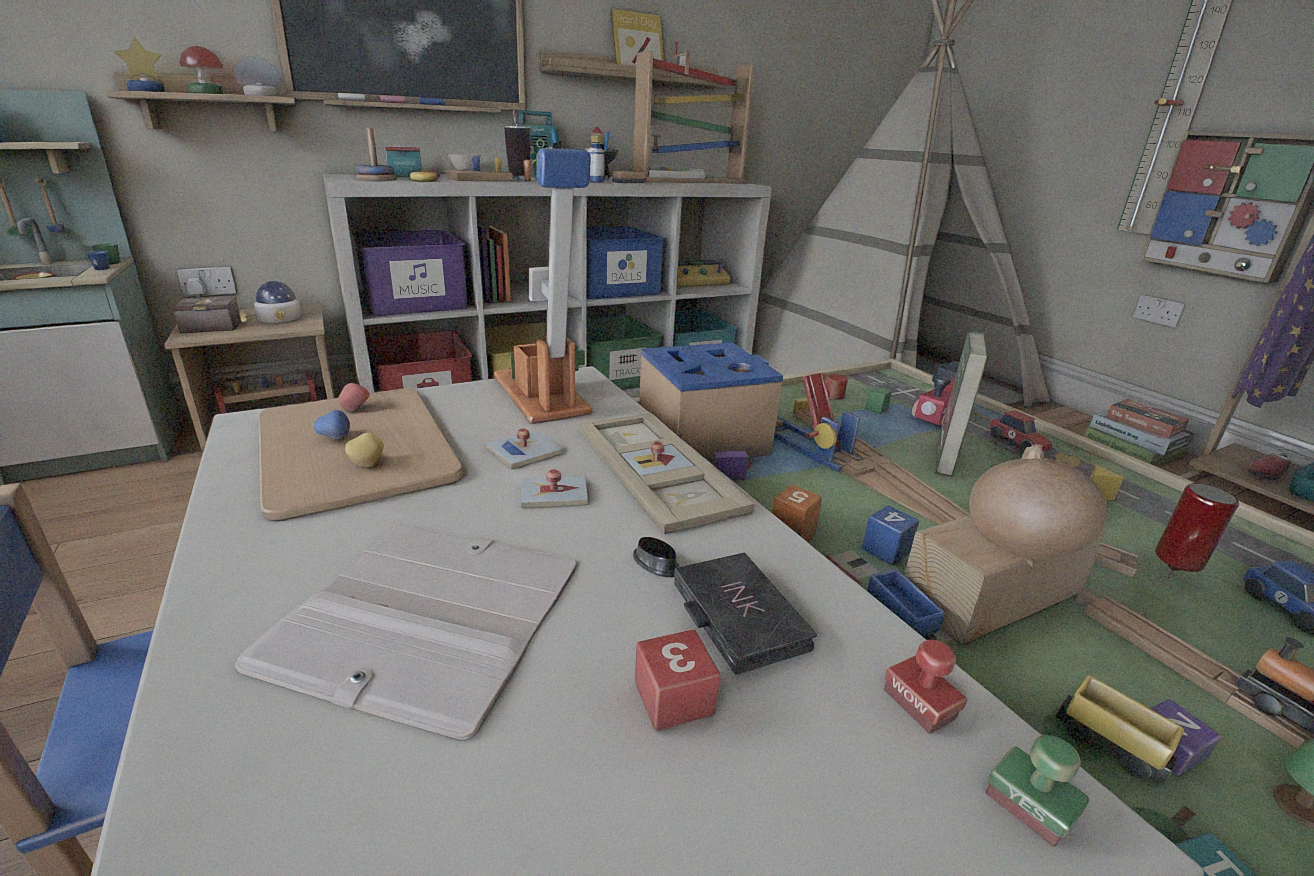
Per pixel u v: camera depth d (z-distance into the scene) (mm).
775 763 381
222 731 380
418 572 526
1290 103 1749
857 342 2228
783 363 2513
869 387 1288
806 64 2534
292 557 541
